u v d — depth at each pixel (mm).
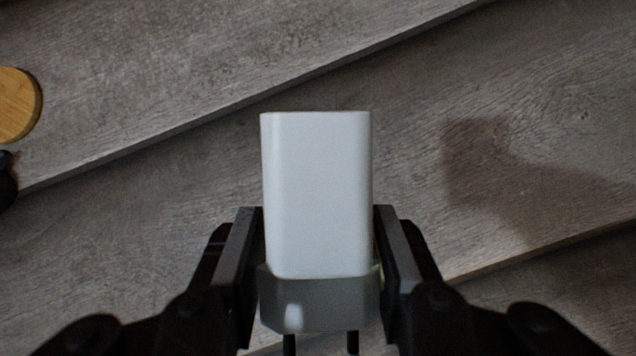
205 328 67
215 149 406
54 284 413
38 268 419
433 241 362
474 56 379
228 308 77
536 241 349
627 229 340
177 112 418
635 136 348
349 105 391
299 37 409
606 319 333
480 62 377
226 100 412
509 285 348
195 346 63
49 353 62
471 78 376
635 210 341
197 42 426
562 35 369
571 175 352
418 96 382
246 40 417
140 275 401
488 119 369
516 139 363
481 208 359
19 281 420
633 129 349
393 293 81
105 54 441
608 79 358
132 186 415
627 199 343
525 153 360
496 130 366
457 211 362
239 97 410
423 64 385
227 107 411
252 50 415
